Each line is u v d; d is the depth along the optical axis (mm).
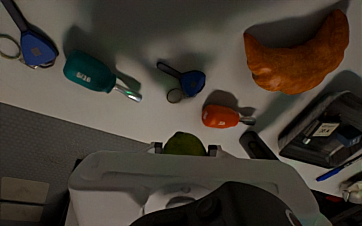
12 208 1744
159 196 139
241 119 315
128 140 1446
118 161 182
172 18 217
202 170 168
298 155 404
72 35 212
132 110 288
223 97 301
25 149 1340
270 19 236
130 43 227
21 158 1386
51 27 204
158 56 243
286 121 361
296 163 465
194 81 262
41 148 1358
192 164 176
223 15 224
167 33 227
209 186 134
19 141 1289
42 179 1565
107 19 208
